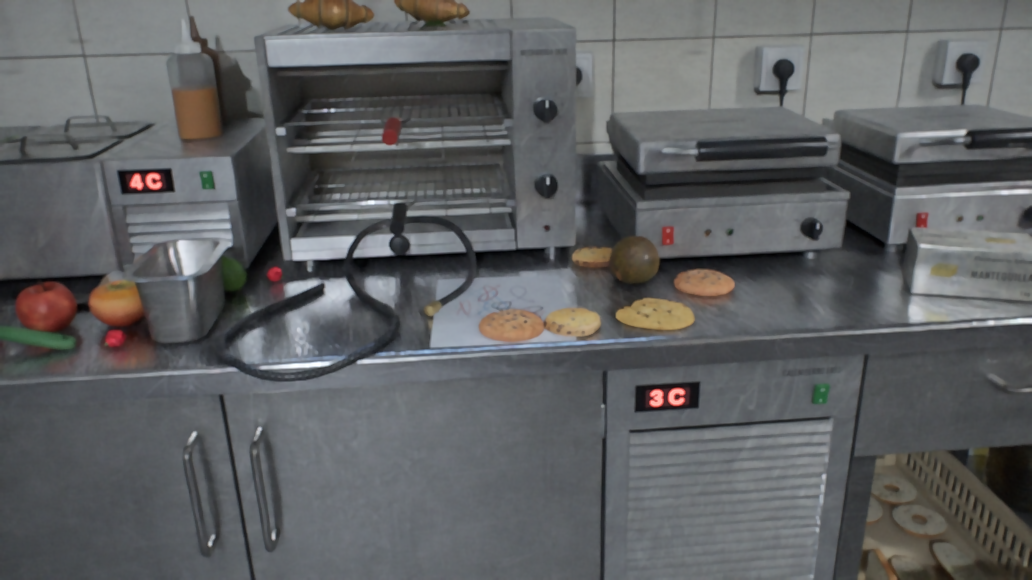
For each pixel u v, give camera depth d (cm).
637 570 123.8
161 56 155.3
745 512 121.8
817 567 125.5
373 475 112.4
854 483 122.8
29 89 155.2
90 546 112.2
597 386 110.8
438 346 107.3
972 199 133.2
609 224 156.6
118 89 156.7
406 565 118.3
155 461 108.5
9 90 154.9
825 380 113.8
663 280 128.2
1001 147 124.1
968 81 165.8
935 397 116.5
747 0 161.8
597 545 120.2
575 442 113.6
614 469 115.8
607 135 168.8
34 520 110.0
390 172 158.4
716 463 118.1
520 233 136.5
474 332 111.2
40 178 123.4
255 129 145.8
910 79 170.5
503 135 144.5
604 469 116.8
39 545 111.4
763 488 119.6
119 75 155.8
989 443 120.3
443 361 106.0
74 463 107.5
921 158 133.1
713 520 121.1
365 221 147.4
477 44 125.1
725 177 131.0
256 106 160.2
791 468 119.7
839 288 123.6
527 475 114.8
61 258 128.0
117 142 136.1
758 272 130.7
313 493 112.5
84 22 152.0
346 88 152.0
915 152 132.6
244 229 130.5
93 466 108.0
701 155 118.5
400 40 123.8
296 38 122.5
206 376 103.6
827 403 115.2
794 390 113.9
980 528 165.3
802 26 164.6
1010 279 116.6
